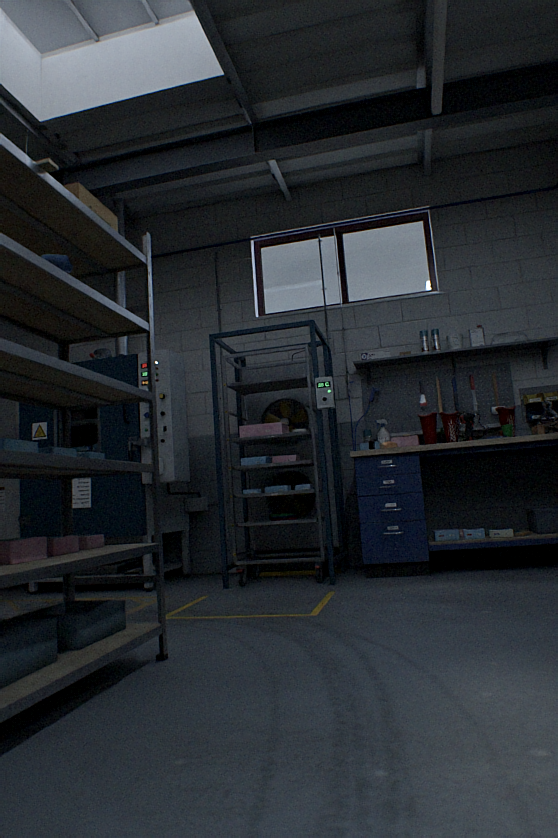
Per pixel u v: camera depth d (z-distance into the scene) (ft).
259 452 15.270
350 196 16.379
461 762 3.958
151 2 12.126
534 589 10.099
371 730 4.639
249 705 5.428
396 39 11.517
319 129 12.953
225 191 16.737
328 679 6.040
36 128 13.232
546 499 14.200
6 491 15.521
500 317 15.000
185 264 17.335
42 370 5.964
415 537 12.732
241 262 16.912
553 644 6.632
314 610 9.790
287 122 13.162
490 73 12.655
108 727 5.086
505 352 14.863
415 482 12.878
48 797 3.848
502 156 15.502
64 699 5.935
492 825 3.169
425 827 3.210
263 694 5.714
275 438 13.706
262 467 13.555
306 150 13.075
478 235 15.394
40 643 5.548
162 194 16.708
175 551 16.290
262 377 15.508
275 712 5.199
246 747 4.486
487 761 3.938
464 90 12.274
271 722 4.968
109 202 16.470
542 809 3.279
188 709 5.427
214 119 13.685
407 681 5.779
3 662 4.995
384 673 6.097
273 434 13.476
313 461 13.099
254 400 15.480
